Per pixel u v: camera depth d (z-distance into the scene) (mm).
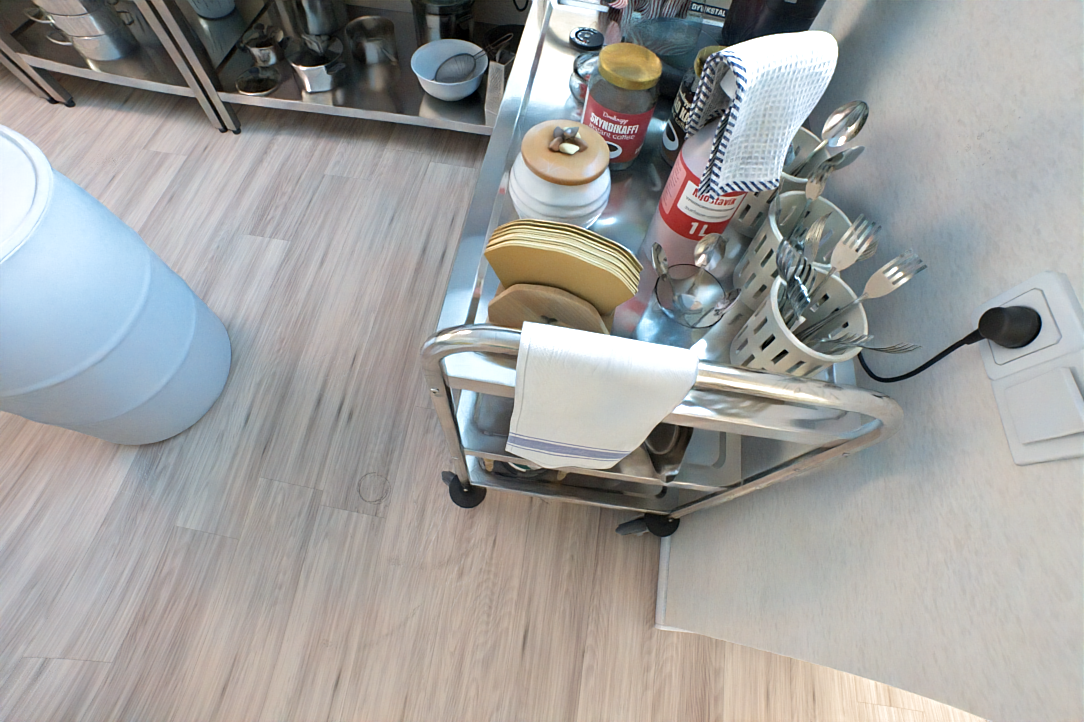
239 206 1696
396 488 1350
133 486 1265
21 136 844
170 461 1304
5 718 1048
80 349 910
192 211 1669
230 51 1765
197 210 1672
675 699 1187
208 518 1254
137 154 1756
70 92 1856
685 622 1091
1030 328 401
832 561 635
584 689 1180
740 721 1176
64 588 1149
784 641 702
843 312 497
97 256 894
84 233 872
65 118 1796
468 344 431
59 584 1152
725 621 903
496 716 1135
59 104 1823
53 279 821
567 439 567
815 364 474
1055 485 379
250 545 1239
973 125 513
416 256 1675
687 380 425
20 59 1656
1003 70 489
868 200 686
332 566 1243
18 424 1302
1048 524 379
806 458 625
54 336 857
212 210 1678
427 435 1423
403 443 1405
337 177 1792
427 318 1580
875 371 621
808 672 1239
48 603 1134
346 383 1462
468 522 1332
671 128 667
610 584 1298
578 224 591
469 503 1185
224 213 1678
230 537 1241
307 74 1619
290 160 1809
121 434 1184
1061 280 394
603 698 1174
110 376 1001
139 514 1237
